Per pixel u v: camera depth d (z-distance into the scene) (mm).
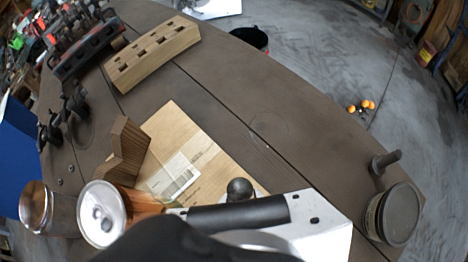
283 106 297
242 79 330
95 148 299
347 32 1562
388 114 1098
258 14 1761
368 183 223
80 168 283
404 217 140
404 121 1050
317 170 245
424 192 768
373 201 192
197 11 1580
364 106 1126
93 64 425
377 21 1708
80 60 366
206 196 242
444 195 676
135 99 338
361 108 1147
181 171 261
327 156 252
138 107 328
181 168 263
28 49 1591
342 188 228
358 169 236
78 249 210
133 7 572
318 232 82
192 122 296
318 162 250
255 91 315
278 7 1821
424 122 1010
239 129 287
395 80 1236
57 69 322
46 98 408
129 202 113
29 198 146
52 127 273
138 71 338
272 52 1457
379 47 1447
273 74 329
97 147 299
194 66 358
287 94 307
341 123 273
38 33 1578
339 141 260
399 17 1334
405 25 1297
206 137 281
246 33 1353
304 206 118
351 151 250
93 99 358
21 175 804
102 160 286
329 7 1823
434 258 441
